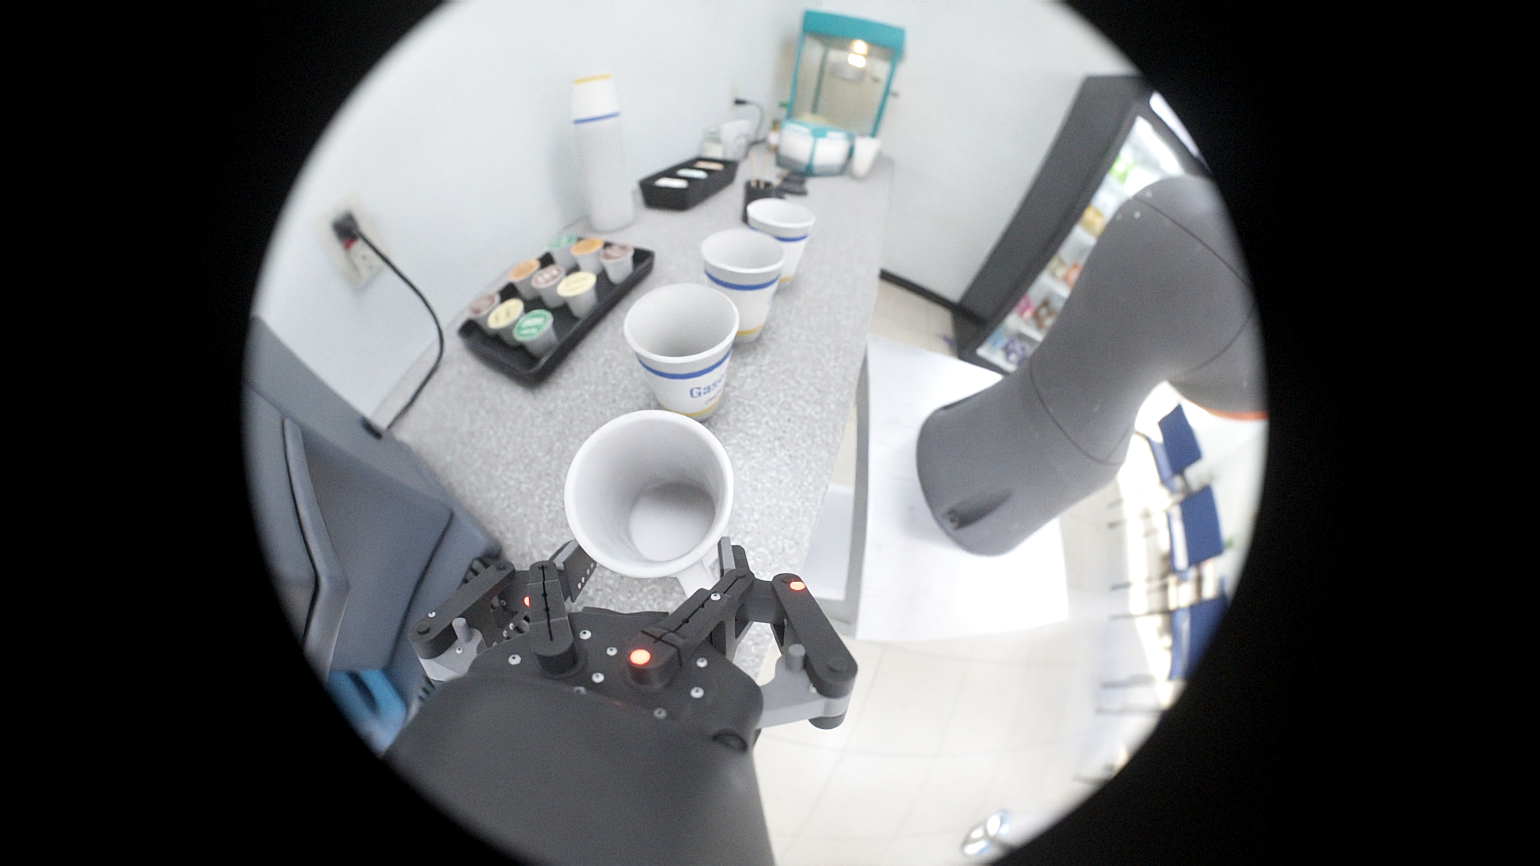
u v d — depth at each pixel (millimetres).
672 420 163
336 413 97
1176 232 52
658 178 553
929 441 354
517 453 254
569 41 224
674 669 60
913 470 358
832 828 439
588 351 329
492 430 262
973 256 1626
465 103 172
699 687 56
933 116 1061
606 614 81
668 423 165
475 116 199
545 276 329
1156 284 78
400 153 136
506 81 199
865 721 723
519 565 201
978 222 1434
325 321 133
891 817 445
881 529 315
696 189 525
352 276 152
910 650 878
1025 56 505
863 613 265
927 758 603
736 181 675
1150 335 93
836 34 585
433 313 238
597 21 226
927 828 373
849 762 625
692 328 275
